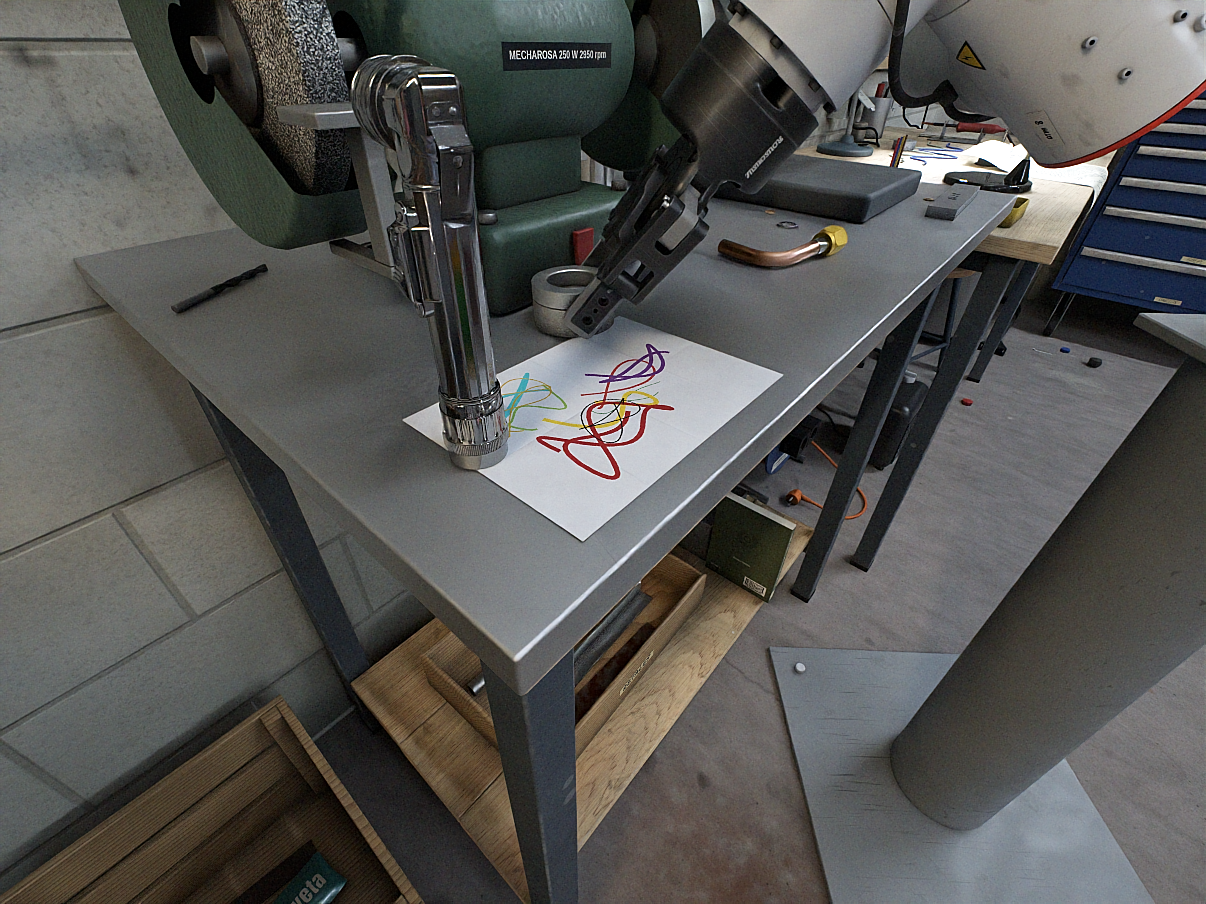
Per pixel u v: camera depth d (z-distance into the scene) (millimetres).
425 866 815
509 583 194
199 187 519
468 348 210
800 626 1158
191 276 439
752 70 251
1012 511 1452
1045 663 625
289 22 226
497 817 713
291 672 853
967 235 558
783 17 238
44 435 507
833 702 1013
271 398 292
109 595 606
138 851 684
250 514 694
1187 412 469
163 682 697
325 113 213
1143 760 948
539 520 220
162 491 604
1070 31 229
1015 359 2159
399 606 983
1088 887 794
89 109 444
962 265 887
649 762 936
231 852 801
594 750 782
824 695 1023
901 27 235
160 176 495
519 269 369
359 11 291
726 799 892
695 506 239
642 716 822
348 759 935
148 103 469
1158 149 1838
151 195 495
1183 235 1905
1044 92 251
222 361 325
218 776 725
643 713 825
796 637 1137
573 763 391
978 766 752
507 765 377
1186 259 1926
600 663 881
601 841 843
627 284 295
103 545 582
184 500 626
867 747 948
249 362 324
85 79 436
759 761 940
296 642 836
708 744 961
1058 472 1588
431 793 894
